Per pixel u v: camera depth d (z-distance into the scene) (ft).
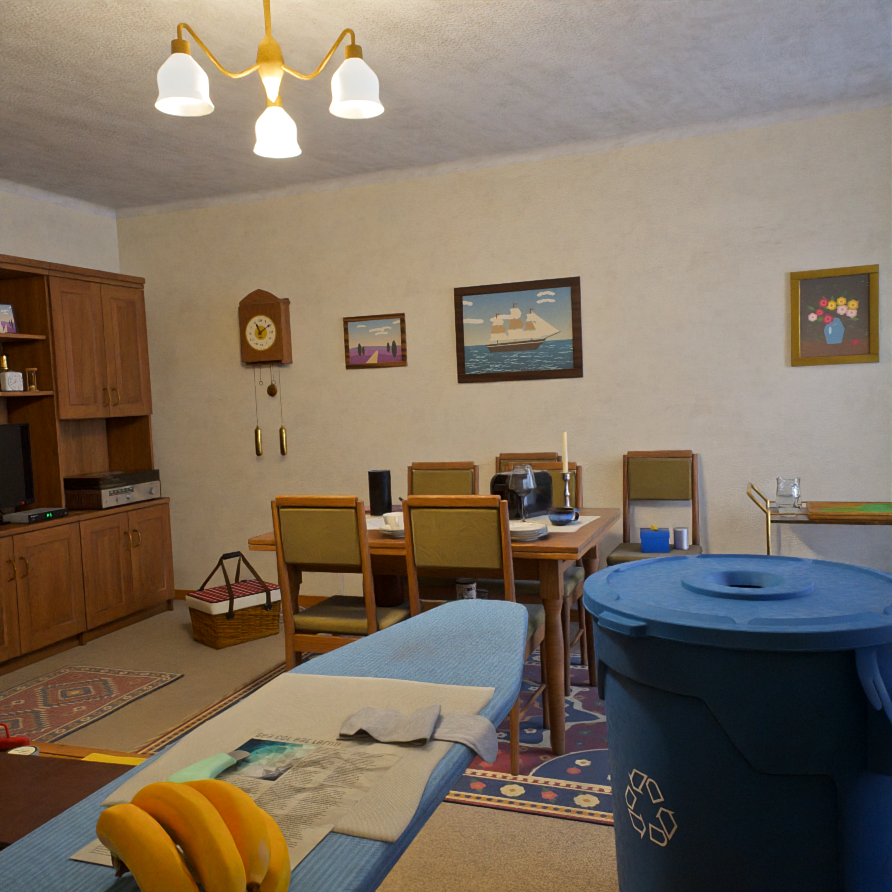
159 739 10.791
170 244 17.835
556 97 12.301
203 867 2.116
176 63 6.861
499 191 15.228
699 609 5.413
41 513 14.523
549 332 15.062
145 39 9.822
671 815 5.428
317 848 2.534
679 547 13.630
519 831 8.196
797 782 5.061
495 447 15.625
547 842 7.982
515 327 15.276
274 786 2.938
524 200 15.078
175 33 9.690
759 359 13.896
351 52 7.172
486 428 15.659
